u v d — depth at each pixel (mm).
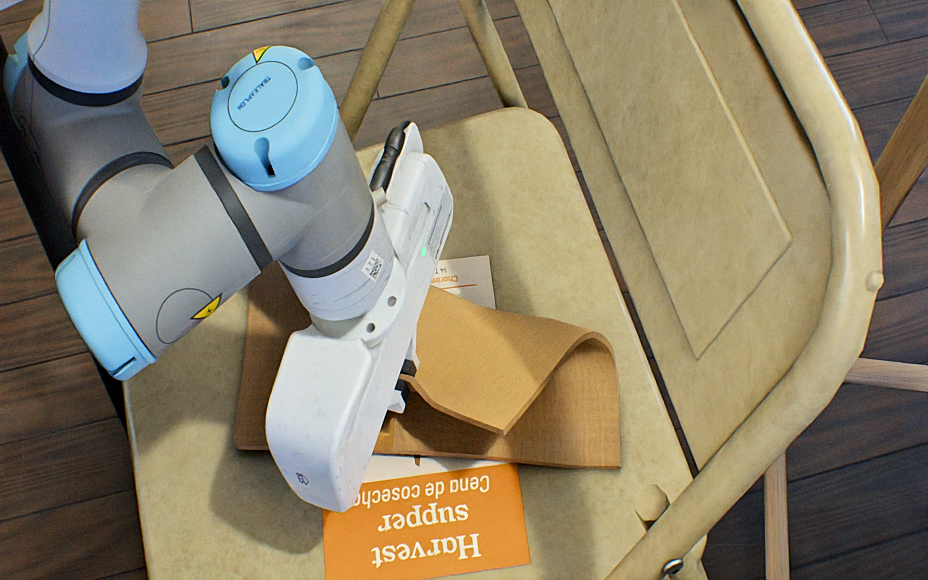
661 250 620
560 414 828
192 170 580
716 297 582
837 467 1289
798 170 539
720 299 580
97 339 563
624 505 799
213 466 814
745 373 566
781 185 548
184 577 775
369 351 699
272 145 556
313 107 562
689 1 608
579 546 785
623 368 851
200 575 776
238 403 831
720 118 583
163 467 814
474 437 817
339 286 645
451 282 885
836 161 512
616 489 805
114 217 576
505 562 779
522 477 810
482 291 882
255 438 813
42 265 1425
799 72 533
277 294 875
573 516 795
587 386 834
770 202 552
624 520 794
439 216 768
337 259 628
